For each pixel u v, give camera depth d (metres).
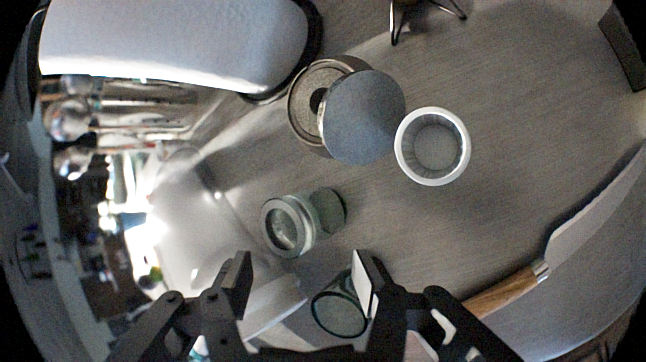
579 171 0.097
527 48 0.108
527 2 0.094
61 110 0.115
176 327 0.064
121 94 0.210
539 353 0.106
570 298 0.096
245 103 0.267
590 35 0.061
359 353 0.055
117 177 0.853
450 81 0.150
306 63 0.206
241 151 0.279
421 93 0.164
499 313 0.139
